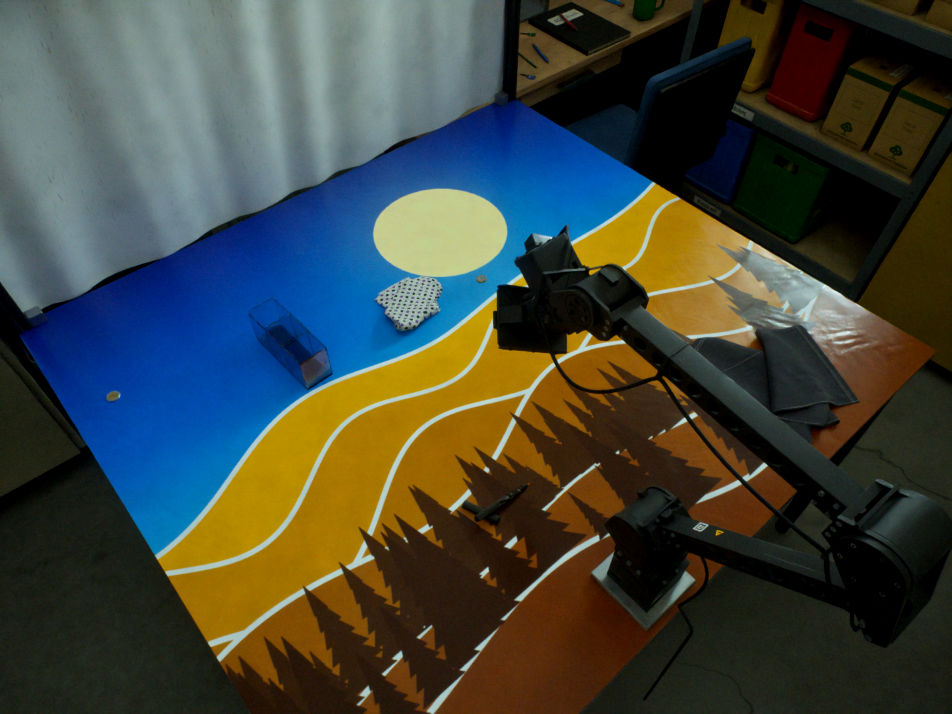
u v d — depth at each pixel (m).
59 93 1.296
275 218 1.714
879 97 2.211
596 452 1.297
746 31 2.456
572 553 1.173
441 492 1.244
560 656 1.069
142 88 1.375
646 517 0.996
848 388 1.388
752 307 1.529
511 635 1.088
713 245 1.656
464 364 1.427
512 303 0.979
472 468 1.274
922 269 2.275
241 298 1.543
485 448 1.301
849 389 1.387
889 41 2.495
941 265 2.221
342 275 1.589
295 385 1.393
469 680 1.047
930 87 2.152
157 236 1.582
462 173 1.830
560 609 1.114
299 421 1.338
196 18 1.374
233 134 1.569
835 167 2.452
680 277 1.588
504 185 1.799
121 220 1.519
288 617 1.105
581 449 1.300
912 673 1.838
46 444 2.026
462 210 1.735
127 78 1.346
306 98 1.629
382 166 1.848
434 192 1.780
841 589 0.737
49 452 2.050
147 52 1.346
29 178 1.339
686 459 1.288
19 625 1.910
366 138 1.811
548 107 3.486
